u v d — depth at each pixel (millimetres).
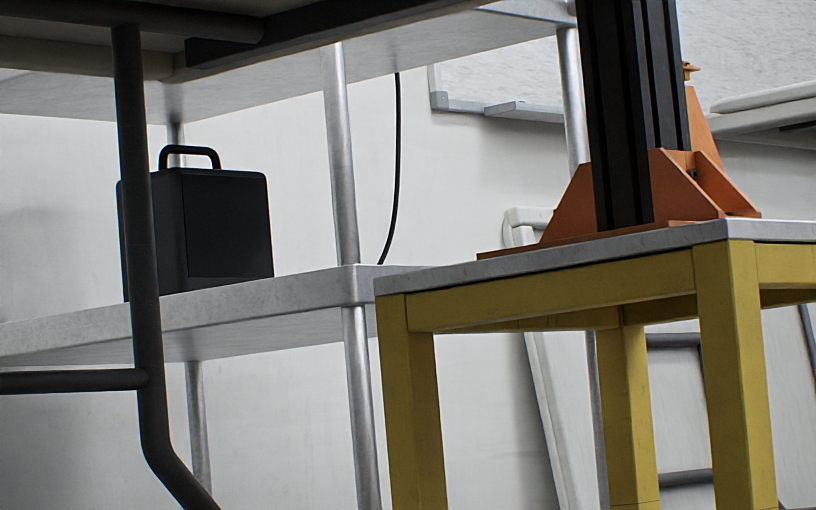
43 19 1781
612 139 1839
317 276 2346
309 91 2968
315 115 3652
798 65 4817
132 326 1820
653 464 2055
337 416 3602
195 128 3443
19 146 3174
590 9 1865
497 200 3982
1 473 3075
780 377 4491
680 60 1861
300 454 3527
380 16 1896
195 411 3084
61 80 2726
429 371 1858
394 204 2890
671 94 1846
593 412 2637
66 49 2011
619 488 2047
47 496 3132
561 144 4147
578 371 3988
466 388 3853
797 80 4805
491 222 3962
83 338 2589
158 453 1807
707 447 4227
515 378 3958
